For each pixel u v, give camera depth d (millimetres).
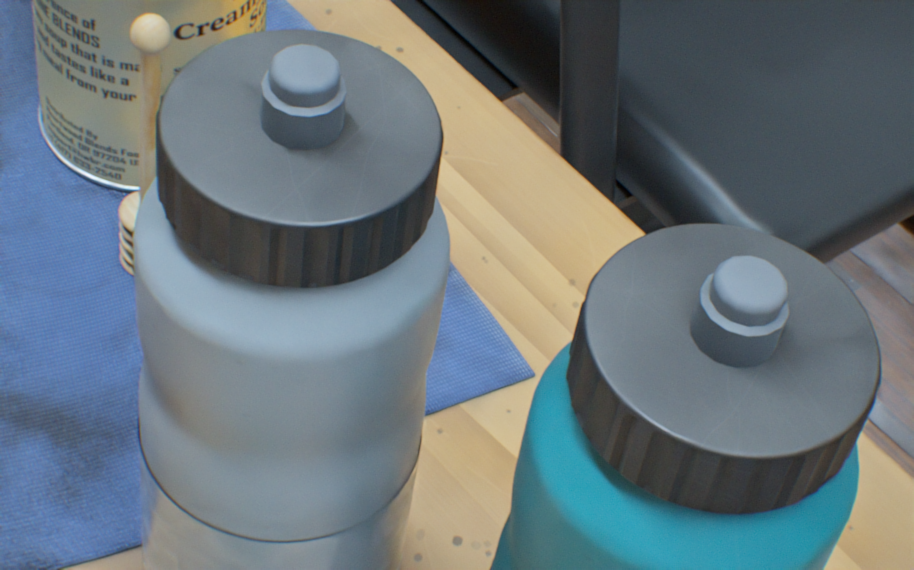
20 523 549
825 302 369
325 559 454
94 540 548
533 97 1351
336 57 400
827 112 1291
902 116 1303
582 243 657
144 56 550
